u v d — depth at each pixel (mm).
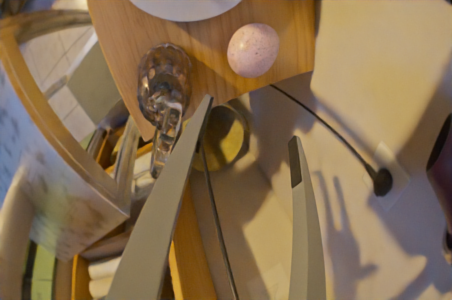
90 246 363
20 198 90
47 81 486
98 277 353
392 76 96
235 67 168
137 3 108
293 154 97
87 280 332
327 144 292
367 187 194
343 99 210
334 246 330
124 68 153
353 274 243
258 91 564
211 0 134
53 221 174
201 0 131
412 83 65
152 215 51
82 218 205
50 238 190
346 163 244
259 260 571
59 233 197
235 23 172
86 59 461
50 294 143
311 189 81
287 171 541
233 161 948
